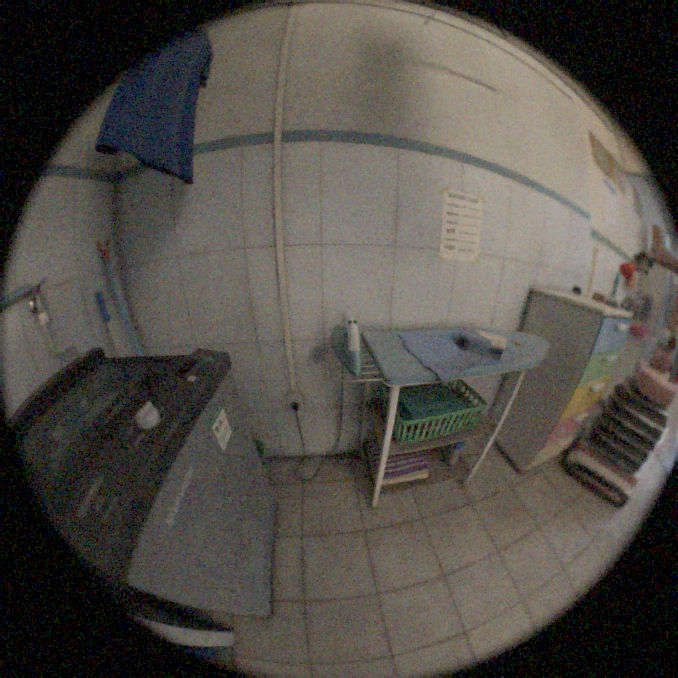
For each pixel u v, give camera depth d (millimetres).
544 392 877
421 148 642
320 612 458
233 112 505
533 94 471
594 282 1011
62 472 203
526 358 653
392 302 893
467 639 255
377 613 453
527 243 844
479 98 534
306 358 949
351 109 562
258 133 558
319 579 594
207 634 195
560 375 784
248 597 337
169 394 354
